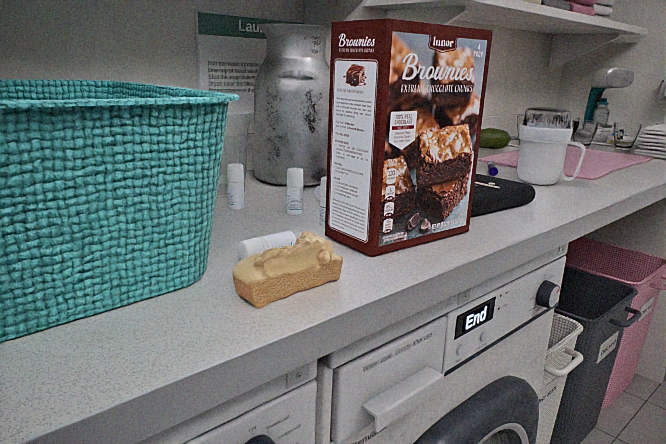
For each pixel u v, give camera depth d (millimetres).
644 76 1902
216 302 522
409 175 660
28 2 814
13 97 665
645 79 1902
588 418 1644
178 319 485
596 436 1702
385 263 642
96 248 462
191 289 549
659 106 1884
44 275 437
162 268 519
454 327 729
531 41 1892
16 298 428
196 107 484
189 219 522
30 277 430
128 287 499
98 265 469
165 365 412
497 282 787
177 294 537
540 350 996
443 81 655
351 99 638
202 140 501
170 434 436
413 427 729
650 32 1864
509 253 729
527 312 894
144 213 484
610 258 2034
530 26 1673
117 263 482
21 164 396
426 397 669
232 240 703
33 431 335
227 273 594
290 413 534
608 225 2048
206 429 462
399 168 645
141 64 956
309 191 987
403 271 620
